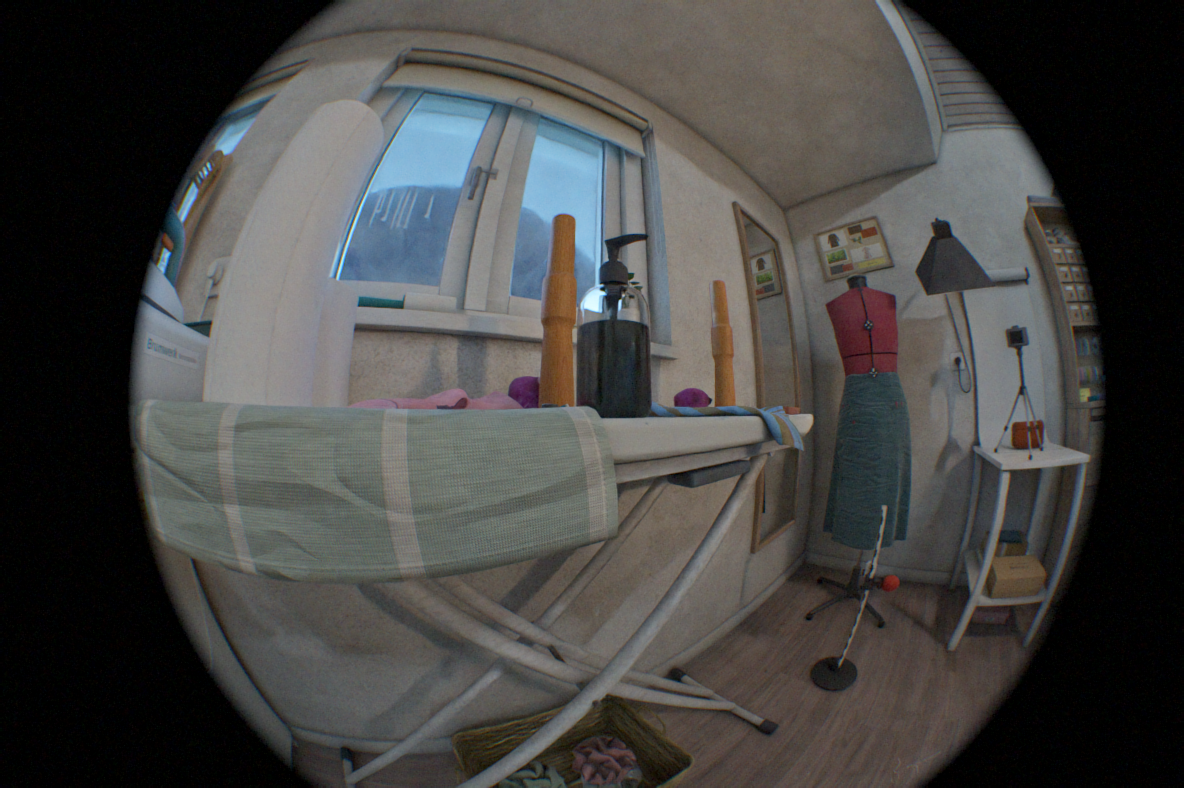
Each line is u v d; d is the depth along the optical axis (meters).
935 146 0.474
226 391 0.067
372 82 0.267
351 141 0.113
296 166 0.077
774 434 0.254
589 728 0.475
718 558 0.901
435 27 0.283
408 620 0.379
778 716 0.452
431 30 0.288
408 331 0.434
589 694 0.246
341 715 0.185
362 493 0.082
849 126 0.696
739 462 0.259
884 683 0.376
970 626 0.303
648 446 0.178
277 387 0.105
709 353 0.895
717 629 0.901
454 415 0.119
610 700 0.519
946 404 0.826
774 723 0.412
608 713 0.510
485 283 0.596
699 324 0.875
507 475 0.117
